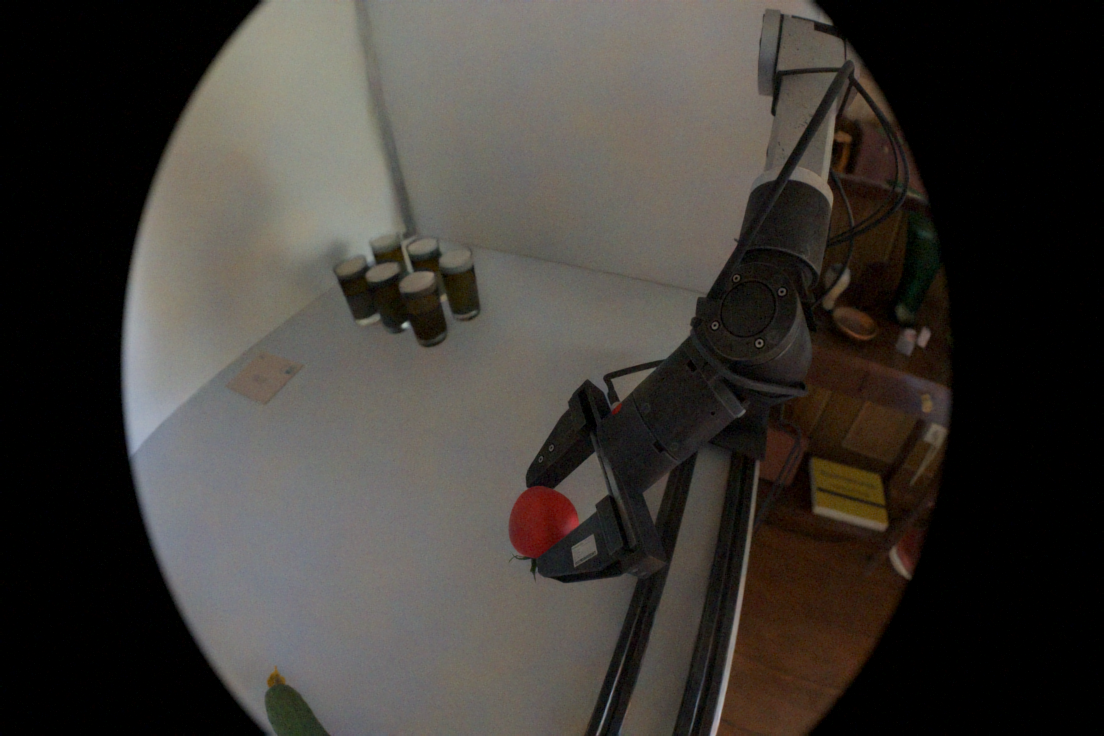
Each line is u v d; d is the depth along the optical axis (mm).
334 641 397
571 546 269
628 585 423
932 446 1028
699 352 233
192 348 721
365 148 999
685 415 236
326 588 442
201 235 689
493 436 597
